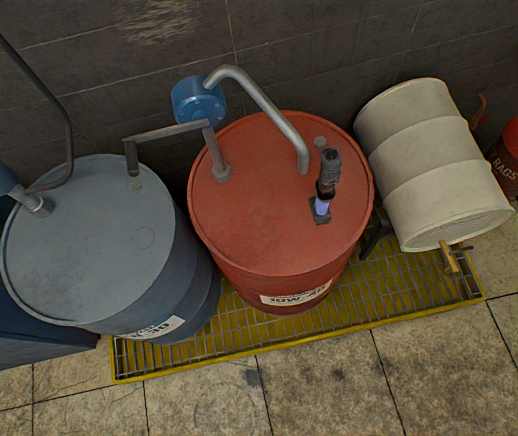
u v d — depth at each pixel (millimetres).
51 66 1115
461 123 1377
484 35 1373
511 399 1766
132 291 1128
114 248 1186
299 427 1825
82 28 1026
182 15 1052
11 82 1137
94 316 1113
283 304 1569
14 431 1968
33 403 2013
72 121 1338
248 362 1960
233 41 1168
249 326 1898
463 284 1959
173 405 1926
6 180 1034
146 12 1022
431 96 1394
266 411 1867
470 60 1484
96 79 1192
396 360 1883
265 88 1389
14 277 1189
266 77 1338
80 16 994
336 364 1908
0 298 1362
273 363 1944
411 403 1807
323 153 831
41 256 1205
